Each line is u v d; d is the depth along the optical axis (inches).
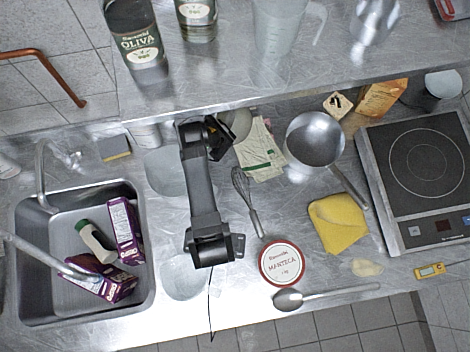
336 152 49.44
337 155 48.15
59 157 46.37
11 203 48.92
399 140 46.61
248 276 45.89
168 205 48.49
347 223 45.29
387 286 45.26
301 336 76.79
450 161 45.75
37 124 48.23
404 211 44.20
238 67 29.64
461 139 46.49
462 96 52.14
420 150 46.20
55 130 49.13
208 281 45.82
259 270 41.76
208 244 31.59
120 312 45.01
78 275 32.24
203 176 31.51
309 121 49.74
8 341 44.40
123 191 53.63
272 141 50.29
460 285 60.58
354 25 29.20
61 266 31.94
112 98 45.74
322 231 46.55
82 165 50.20
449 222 43.85
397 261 46.03
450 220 43.95
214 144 38.38
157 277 46.07
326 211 45.65
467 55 29.54
